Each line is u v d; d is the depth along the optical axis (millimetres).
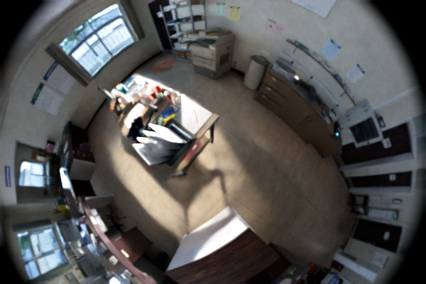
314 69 708
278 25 497
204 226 1232
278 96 1316
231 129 1707
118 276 426
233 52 1519
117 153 1716
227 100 1833
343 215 1029
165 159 754
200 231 1145
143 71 2264
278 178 1507
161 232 1389
